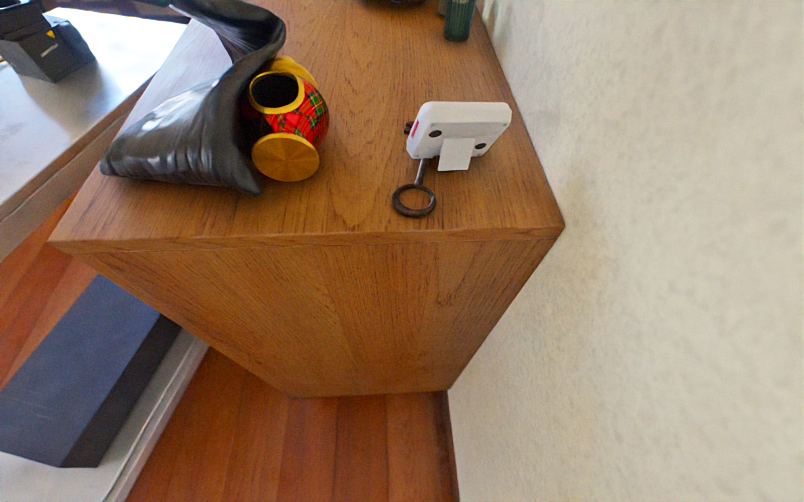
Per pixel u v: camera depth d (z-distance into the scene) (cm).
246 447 88.7
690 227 16.5
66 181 50.6
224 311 38.1
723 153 14.8
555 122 29.1
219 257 28.7
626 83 20.5
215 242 26.8
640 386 20.2
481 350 55.5
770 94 12.9
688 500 17.1
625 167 20.8
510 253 30.8
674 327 17.6
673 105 17.2
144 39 67.7
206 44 42.5
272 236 26.6
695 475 16.7
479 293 37.9
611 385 22.9
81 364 75.2
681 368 17.3
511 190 29.8
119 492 71.8
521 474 39.7
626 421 21.5
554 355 30.7
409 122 34.1
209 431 90.6
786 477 12.8
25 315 107.1
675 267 17.4
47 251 120.4
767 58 13.0
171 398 82.1
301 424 92.1
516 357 40.0
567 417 28.8
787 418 12.7
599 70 23.0
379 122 34.7
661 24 17.8
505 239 28.9
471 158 32.0
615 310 22.2
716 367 15.4
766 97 13.0
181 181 26.7
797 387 12.4
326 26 46.0
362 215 27.8
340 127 34.0
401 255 30.1
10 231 45.1
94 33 68.5
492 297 39.0
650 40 18.6
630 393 21.0
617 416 22.3
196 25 45.2
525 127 34.9
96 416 70.3
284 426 91.7
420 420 93.4
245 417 92.6
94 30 69.2
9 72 60.0
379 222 27.4
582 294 25.9
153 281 31.5
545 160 31.2
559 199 28.9
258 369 59.9
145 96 36.1
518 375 39.6
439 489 84.8
